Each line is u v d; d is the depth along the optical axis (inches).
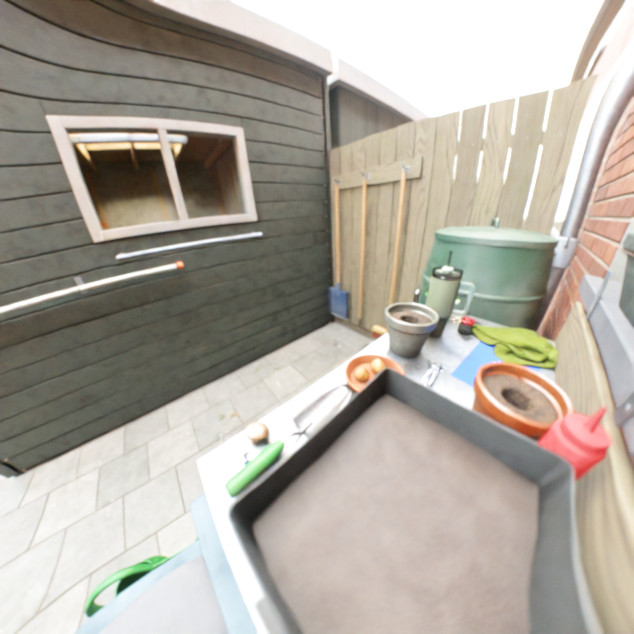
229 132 45.42
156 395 54.81
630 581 4.09
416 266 57.04
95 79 27.65
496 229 29.10
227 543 9.20
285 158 57.02
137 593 14.73
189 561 16.98
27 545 26.38
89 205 34.00
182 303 52.27
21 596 22.14
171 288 49.39
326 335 88.41
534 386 12.05
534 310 27.94
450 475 8.56
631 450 5.15
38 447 37.94
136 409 52.10
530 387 11.97
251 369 71.29
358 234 69.09
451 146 39.86
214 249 53.21
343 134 68.03
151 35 29.62
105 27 25.83
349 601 5.30
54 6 22.69
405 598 5.18
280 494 8.59
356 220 67.59
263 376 67.74
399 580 5.64
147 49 30.20
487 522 6.70
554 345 21.19
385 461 9.50
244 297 63.70
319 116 59.31
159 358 52.55
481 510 7.14
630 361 6.89
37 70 23.46
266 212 59.13
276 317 74.68
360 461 9.67
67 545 26.81
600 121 21.15
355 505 7.99
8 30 21.44
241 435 15.04
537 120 27.54
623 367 7.23
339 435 10.90
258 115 48.19
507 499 7.21
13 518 29.43
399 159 49.56
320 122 59.78
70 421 41.79
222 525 9.94
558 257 31.15
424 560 6.01
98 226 36.10
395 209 55.70
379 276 68.52
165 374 54.86
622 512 4.77
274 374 68.25
